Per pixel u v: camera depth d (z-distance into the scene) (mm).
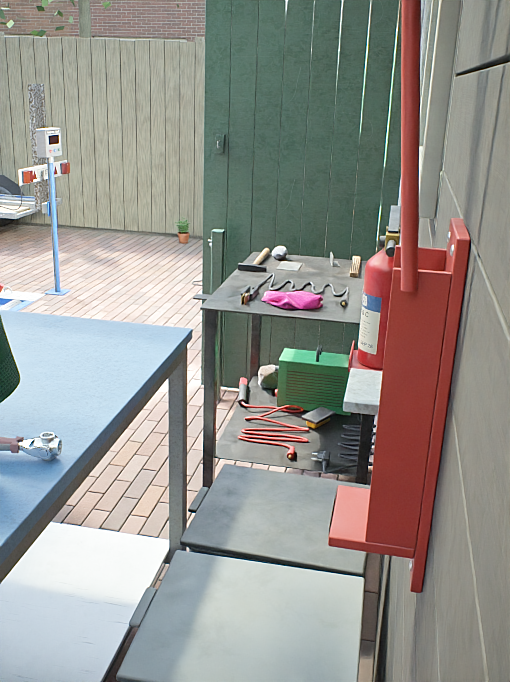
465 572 423
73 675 1567
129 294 5175
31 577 1867
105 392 1434
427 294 602
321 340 3444
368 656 1963
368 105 3059
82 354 1625
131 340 1724
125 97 6768
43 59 6808
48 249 6423
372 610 2137
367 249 3261
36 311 4724
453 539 497
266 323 3468
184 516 1976
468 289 567
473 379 479
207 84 3154
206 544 1463
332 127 3116
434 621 563
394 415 643
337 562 1422
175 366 1739
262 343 3506
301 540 1487
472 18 820
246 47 3074
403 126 553
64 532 2057
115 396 1417
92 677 1563
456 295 597
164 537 2442
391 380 633
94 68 6738
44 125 6397
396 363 627
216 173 3275
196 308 4915
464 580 424
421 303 605
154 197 7030
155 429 3193
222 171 3267
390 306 612
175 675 1137
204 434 2324
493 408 383
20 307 4789
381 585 2050
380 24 2949
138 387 1463
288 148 3179
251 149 3210
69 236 6972
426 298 603
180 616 1263
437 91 1086
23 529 1015
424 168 1126
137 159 6940
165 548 2004
